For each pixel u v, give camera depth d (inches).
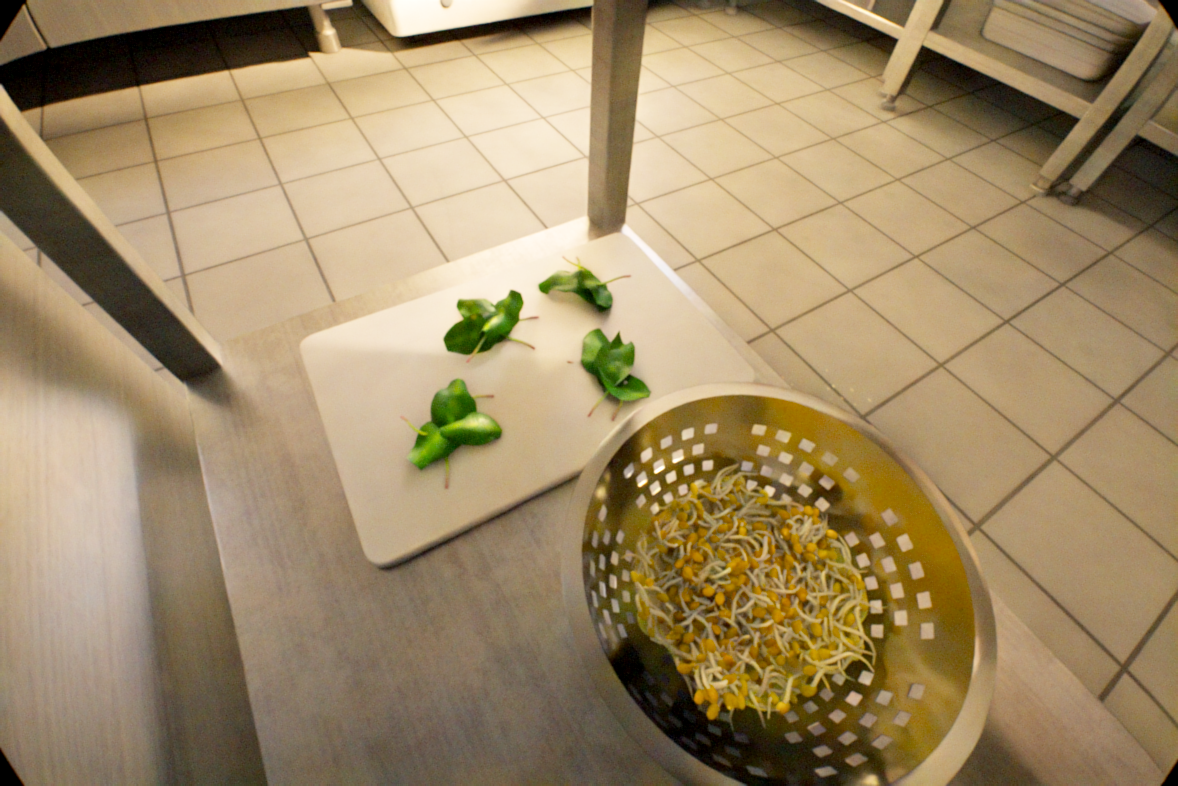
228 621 16.96
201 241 35.13
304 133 43.91
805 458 16.05
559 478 17.37
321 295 32.70
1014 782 13.37
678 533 15.11
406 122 45.83
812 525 15.10
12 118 12.42
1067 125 53.25
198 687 13.87
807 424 15.40
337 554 15.99
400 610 15.13
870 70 58.54
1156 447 29.20
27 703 8.89
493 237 36.93
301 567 15.69
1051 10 41.23
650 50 58.16
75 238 14.49
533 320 21.45
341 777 12.76
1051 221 42.34
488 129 45.82
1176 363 33.34
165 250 34.41
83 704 10.12
